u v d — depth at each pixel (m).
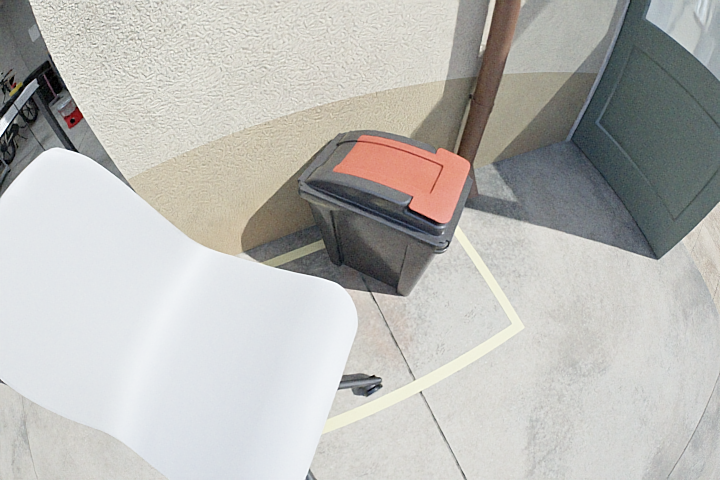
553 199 1.299
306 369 0.476
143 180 0.706
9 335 0.220
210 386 0.478
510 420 0.798
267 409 0.437
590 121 1.356
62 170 0.316
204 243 1.033
